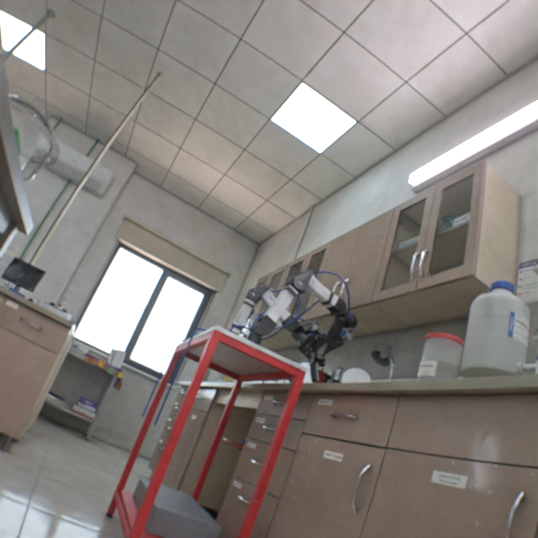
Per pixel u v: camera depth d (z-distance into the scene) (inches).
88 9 121.06
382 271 86.52
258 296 84.99
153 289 208.23
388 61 107.61
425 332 83.97
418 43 99.08
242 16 109.46
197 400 117.77
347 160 150.85
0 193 27.38
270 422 73.50
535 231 69.15
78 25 128.48
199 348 75.78
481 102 103.69
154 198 212.74
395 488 41.46
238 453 106.88
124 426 181.37
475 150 92.15
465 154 94.71
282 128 147.38
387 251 88.53
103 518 66.66
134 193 208.17
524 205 74.35
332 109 131.02
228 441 88.81
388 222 94.08
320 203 180.36
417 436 42.73
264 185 183.45
